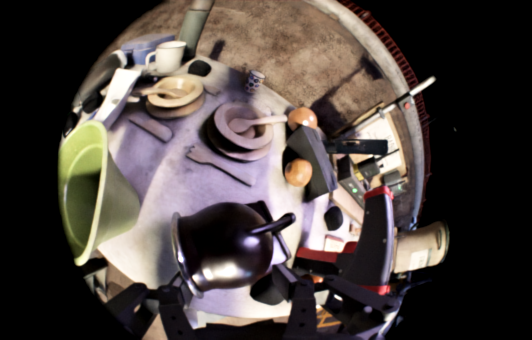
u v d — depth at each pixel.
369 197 0.136
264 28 0.392
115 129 0.104
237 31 0.435
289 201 0.233
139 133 0.133
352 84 0.546
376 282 0.057
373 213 0.117
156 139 0.148
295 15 0.256
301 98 0.773
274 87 0.732
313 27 0.305
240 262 0.073
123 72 0.069
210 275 0.066
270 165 0.240
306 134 0.226
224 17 0.320
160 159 0.145
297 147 0.248
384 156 0.219
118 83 0.074
